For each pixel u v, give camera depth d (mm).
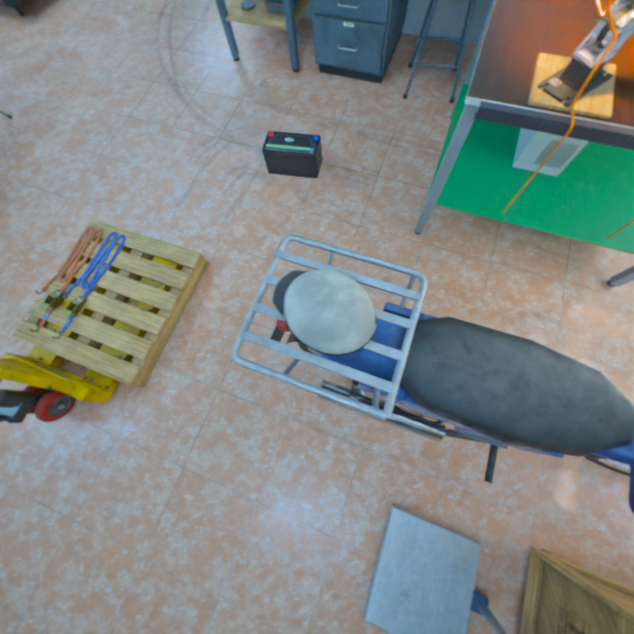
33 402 1408
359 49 2001
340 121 2109
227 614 1260
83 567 1349
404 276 1699
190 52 2464
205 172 2042
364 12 1811
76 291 1677
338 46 2009
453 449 1402
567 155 1453
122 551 1359
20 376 1265
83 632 1273
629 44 1036
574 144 1398
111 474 1466
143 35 2580
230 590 1286
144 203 1991
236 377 1578
